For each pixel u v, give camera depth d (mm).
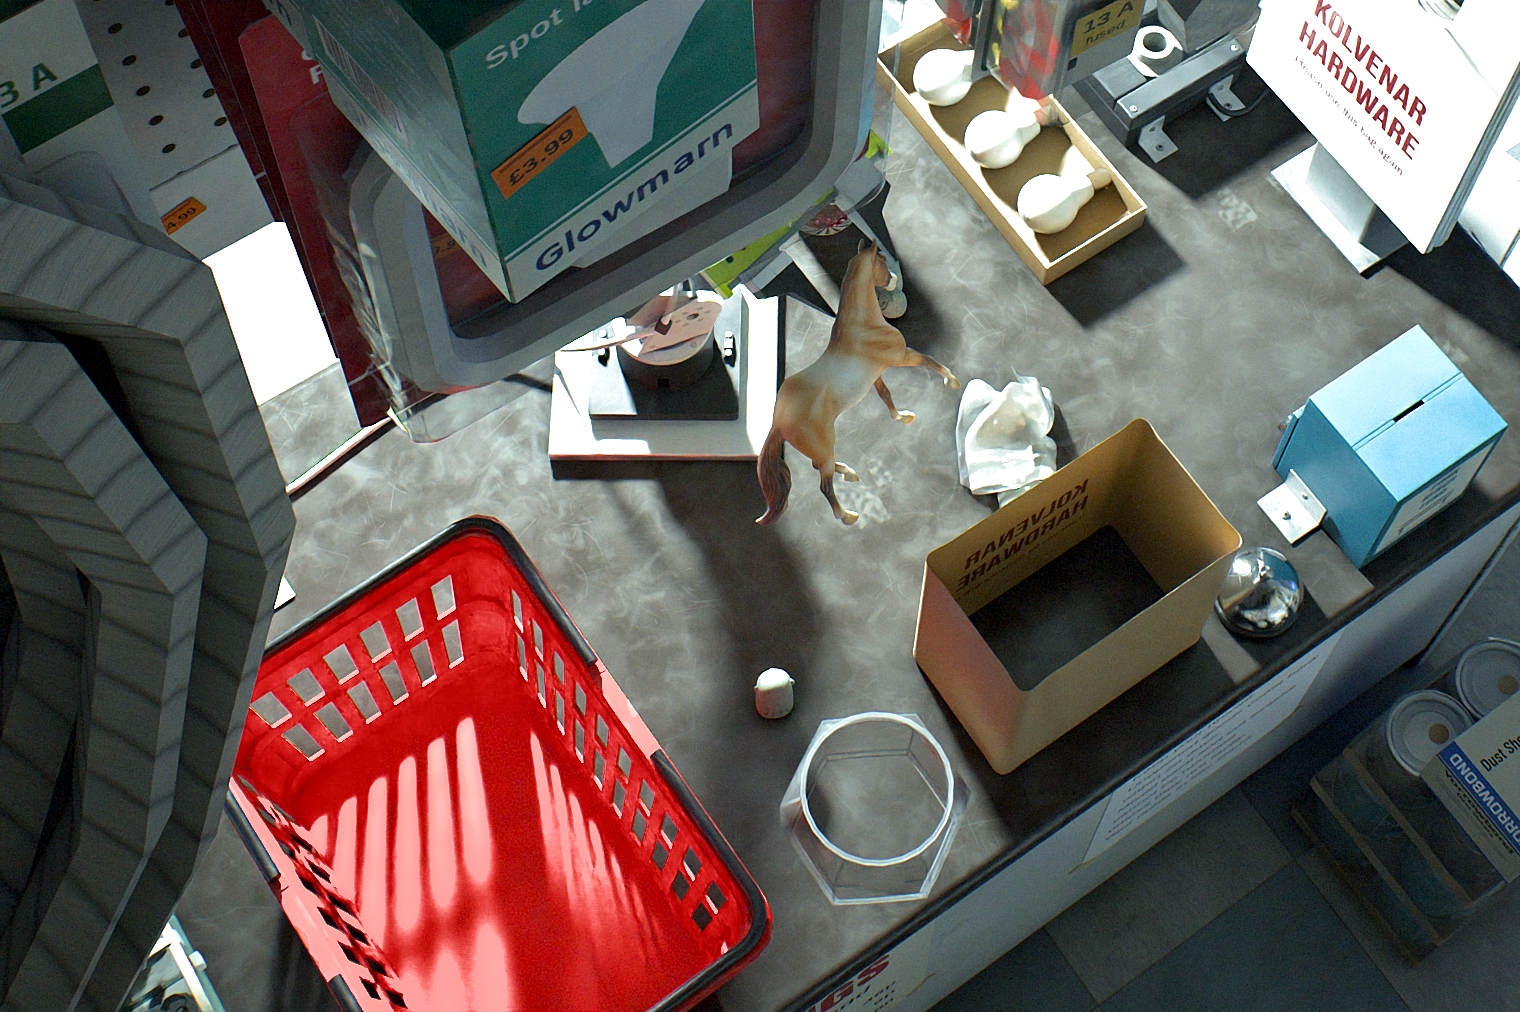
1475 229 2685
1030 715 1981
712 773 2105
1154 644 2076
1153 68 2464
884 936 2035
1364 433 2113
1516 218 2613
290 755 2043
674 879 1998
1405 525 2190
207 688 268
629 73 590
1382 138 2198
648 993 2000
